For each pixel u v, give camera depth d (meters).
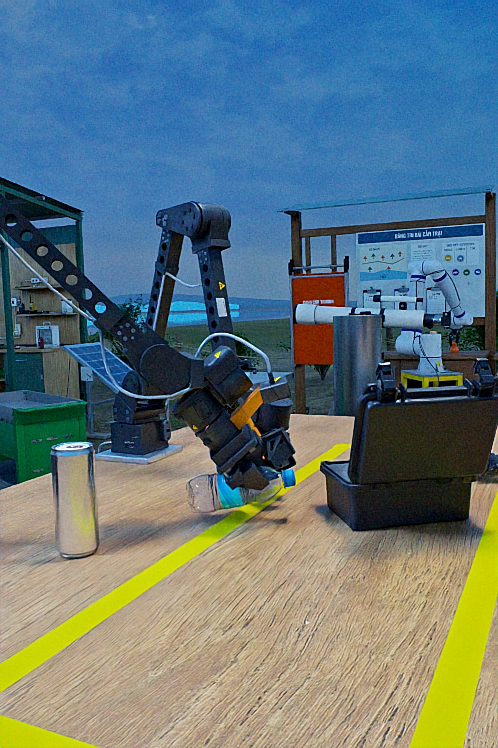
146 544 0.906
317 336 6.332
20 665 0.600
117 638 0.646
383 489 0.918
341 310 3.794
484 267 5.718
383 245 6.058
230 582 0.771
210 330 1.242
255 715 0.516
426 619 0.665
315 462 1.355
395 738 0.483
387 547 0.867
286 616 0.681
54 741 0.490
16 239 0.863
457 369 5.382
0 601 0.737
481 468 0.912
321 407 7.865
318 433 1.667
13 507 1.101
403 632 0.640
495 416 0.874
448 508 0.950
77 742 0.489
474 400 0.856
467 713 0.509
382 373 0.834
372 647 0.614
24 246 0.867
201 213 1.208
